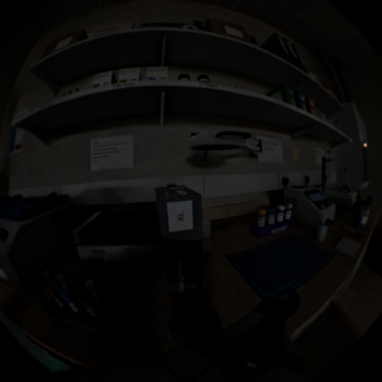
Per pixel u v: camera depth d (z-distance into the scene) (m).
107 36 0.280
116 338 0.118
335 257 0.229
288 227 0.488
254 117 0.635
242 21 0.599
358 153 0.651
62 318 0.101
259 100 0.437
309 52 0.785
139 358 0.088
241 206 0.717
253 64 0.523
